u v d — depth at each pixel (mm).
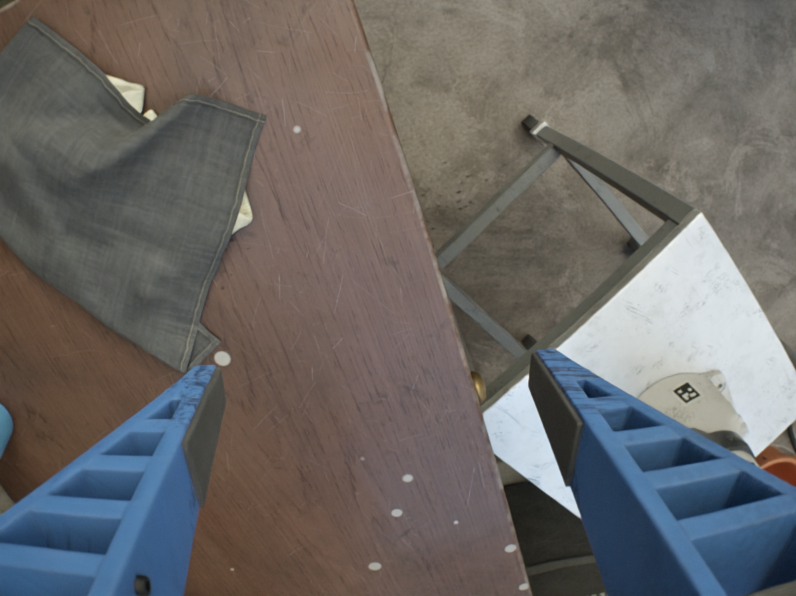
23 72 370
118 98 386
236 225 440
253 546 606
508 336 1205
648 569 63
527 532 1224
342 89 415
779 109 1222
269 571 626
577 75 1178
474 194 1281
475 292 1383
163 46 388
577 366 106
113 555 59
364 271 478
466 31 1128
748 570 65
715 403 641
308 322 494
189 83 403
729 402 674
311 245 465
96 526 67
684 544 59
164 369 504
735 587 66
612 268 1381
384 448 556
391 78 1162
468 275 1363
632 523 69
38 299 465
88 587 57
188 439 86
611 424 92
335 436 546
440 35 1129
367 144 434
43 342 484
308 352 506
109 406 517
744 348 681
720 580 65
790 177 1303
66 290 449
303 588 643
